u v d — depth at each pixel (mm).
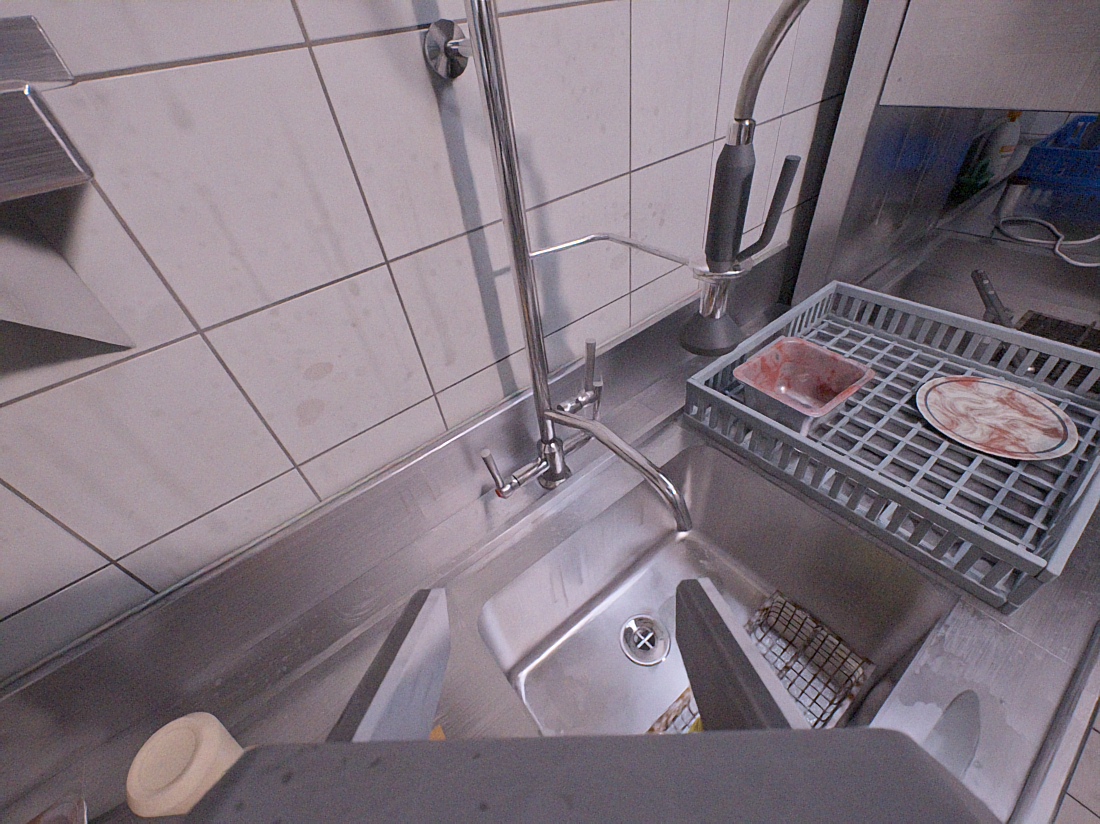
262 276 460
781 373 866
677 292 910
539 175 599
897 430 795
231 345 472
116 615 528
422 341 607
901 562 620
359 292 527
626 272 790
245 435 523
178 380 458
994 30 674
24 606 467
